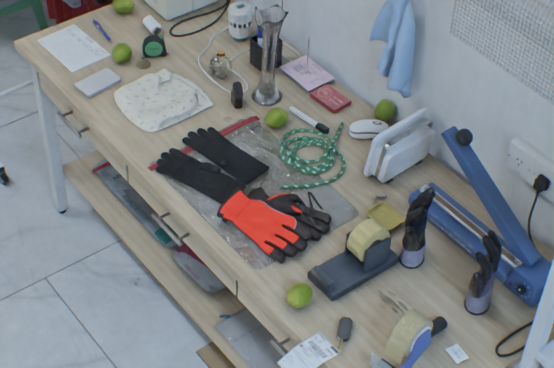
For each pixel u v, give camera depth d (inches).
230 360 121.81
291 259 103.71
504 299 100.57
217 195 109.23
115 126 117.54
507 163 104.64
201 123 118.25
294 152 114.31
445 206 106.59
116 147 115.03
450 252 104.87
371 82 120.43
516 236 98.82
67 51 127.39
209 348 131.31
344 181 111.96
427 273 102.78
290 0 127.04
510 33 87.59
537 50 85.82
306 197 110.07
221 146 114.59
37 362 129.83
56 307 136.28
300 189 110.92
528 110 100.85
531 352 88.45
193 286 129.20
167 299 137.77
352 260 102.53
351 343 96.36
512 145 102.87
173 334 133.61
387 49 110.38
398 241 105.81
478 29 90.65
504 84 102.11
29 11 184.47
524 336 97.34
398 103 117.86
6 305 136.28
